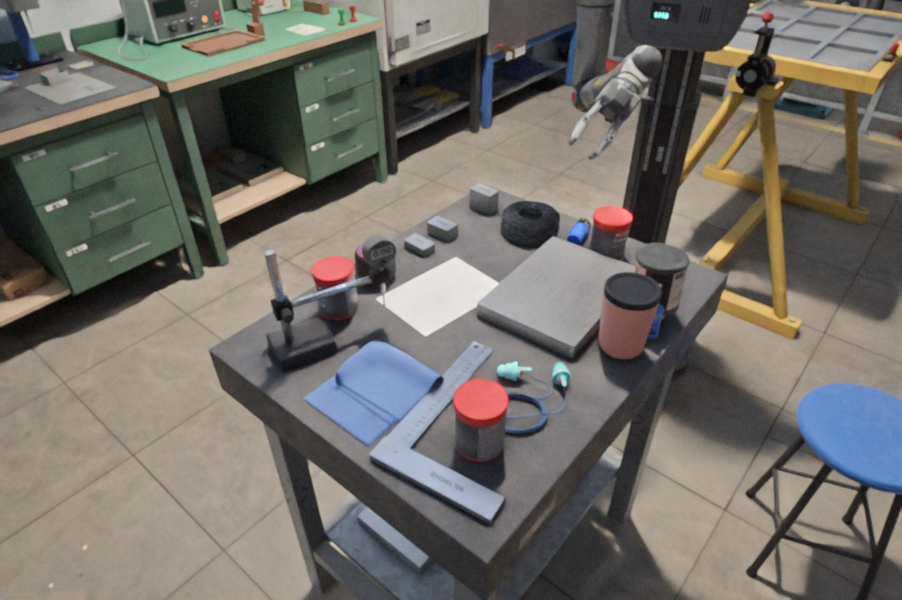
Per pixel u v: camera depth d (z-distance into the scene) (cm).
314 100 279.2
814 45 218.0
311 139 286.8
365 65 294.0
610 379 101.7
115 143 219.6
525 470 87.8
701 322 121.7
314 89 276.8
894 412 141.9
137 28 260.8
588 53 162.2
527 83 415.7
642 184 195.6
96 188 220.7
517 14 368.4
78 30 257.2
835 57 207.1
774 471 166.7
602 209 126.3
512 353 106.9
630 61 138.9
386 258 105.6
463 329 112.1
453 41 328.4
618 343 102.3
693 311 115.1
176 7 256.2
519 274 120.1
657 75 175.7
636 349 103.1
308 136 284.8
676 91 176.1
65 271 223.9
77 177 214.3
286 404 98.4
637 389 102.0
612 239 123.5
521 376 102.5
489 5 347.0
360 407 97.4
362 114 305.0
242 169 302.1
